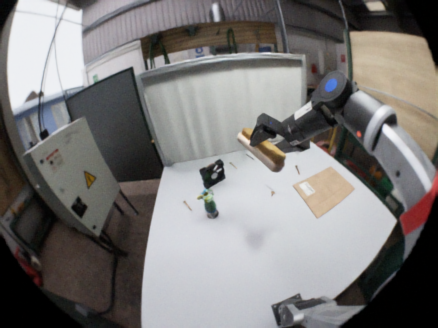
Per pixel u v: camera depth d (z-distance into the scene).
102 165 0.904
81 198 0.558
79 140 0.683
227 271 0.254
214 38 1.074
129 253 0.758
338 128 2.113
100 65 2.318
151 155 1.337
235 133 0.830
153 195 1.519
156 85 0.660
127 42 2.266
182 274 0.251
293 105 0.801
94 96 1.003
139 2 1.890
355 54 0.563
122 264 0.624
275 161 0.270
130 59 2.430
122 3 1.829
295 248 0.264
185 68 0.645
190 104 0.727
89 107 1.033
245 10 2.347
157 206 0.538
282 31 1.048
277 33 2.513
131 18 2.111
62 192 0.411
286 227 0.350
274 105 0.786
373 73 0.443
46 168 0.336
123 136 1.215
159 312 0.103
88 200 0.618
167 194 0.607
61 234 0.621
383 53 0.263
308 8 2.224
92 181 0.729
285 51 1.145
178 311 0.119
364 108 0.074
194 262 0.294
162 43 1.035
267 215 0.422
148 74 0.599
